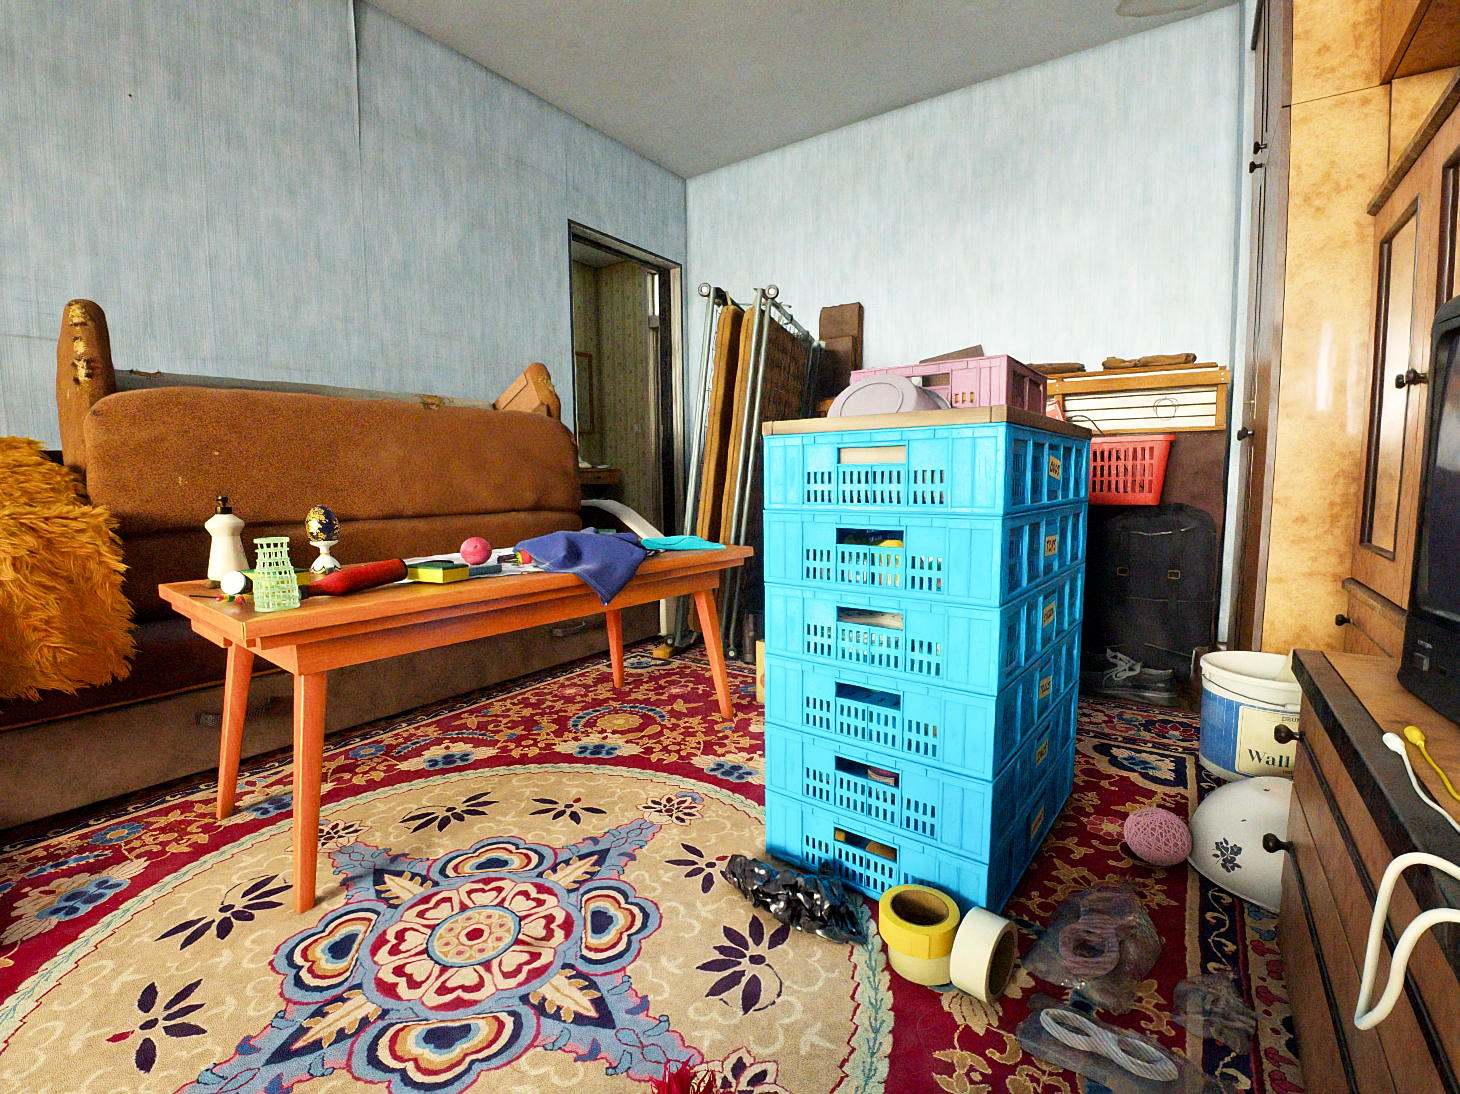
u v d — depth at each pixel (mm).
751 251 3887
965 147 3145
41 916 1018
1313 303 1527
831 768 1099
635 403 5719
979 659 924
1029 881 1117
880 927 927
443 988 890
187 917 1029
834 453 1043
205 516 1578
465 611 1218
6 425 1749
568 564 1423
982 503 902
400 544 1952
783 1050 789
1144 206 2754
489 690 2195
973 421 895
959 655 942
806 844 1198
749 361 2377
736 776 1543
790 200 3709
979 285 3175
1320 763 777
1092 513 2508
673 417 4240
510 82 3024
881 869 1058
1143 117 2720
